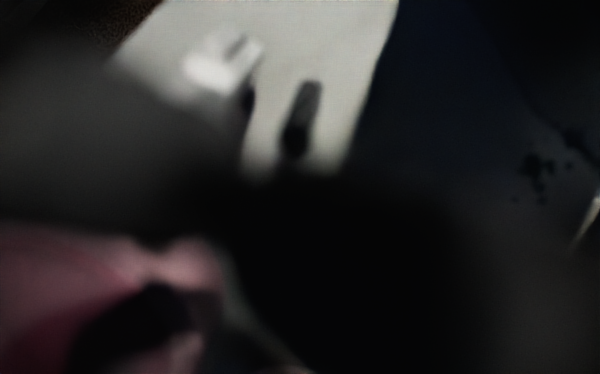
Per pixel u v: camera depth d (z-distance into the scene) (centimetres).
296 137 9.5
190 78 9.1
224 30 10.3
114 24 90.5
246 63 10.7
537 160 14.0
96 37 91.5
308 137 9.6
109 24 90.5
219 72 9.4
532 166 14.0
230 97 9.8
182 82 8.8
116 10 89.5
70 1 89.1
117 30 90.9
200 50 9.5
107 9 89.5
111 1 88.9
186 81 8.9
